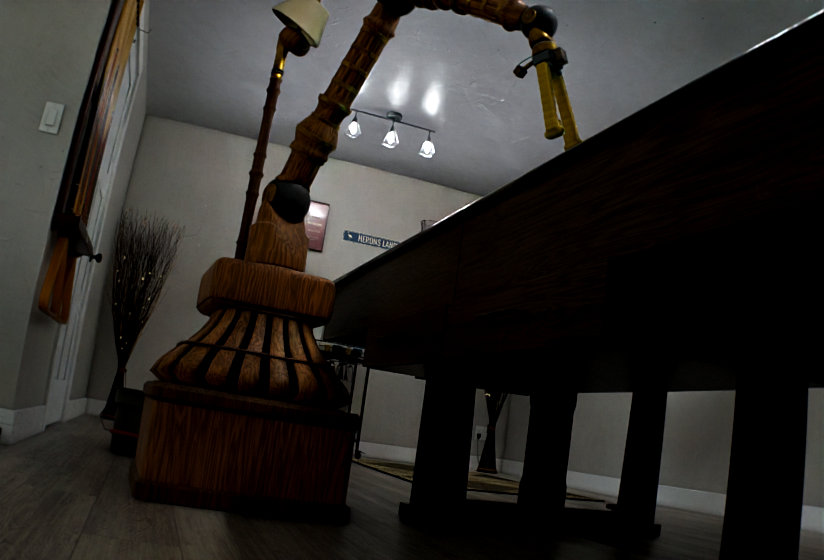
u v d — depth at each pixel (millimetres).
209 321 2033
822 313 1195
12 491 1453
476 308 1466
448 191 6373
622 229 1058
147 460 1747
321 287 2077
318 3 2412
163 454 1754
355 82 2138
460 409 2273
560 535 2254
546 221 1287
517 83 4316
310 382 1944
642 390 1705
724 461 3786
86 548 1105
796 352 1010
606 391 1857
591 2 3367
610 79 4079
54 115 2447
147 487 1718
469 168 5854
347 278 2553
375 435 5851
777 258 943
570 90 4295
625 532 2406
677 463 4146
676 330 1071
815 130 730
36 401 2795
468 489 3699
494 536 2062
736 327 1116
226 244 5650
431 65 4253
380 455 5828
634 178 1052
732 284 1116
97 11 2555
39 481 1667
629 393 4739
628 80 4053
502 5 1808
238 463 1822
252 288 1999
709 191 886
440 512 2190
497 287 1426
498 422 6237
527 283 1281
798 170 746
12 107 2406
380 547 1625
